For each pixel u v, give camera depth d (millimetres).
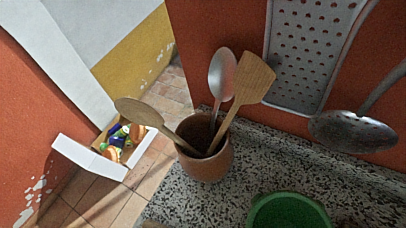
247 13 284
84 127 1557
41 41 1093
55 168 1455
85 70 1388
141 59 1816
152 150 1613
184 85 1953
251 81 279
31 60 1100
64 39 1200
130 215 1364
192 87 495
